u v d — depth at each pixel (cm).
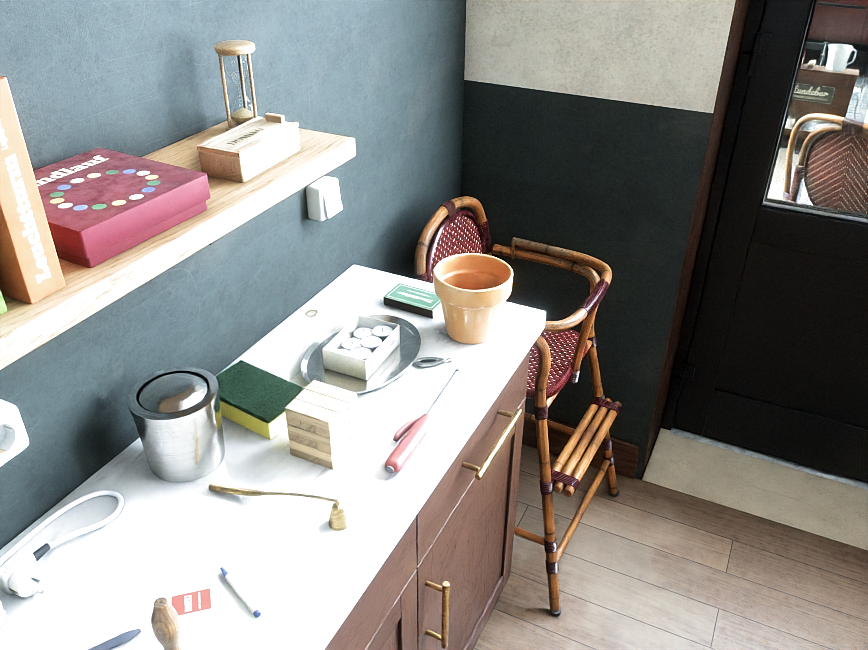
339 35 141.4
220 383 123.5
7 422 90.5
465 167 208.7
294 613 91.7
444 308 138.2
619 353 215.7
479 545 158.1
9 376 94.7
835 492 230.0
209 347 128.8
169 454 106.6
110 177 87.0
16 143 66.5
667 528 217.4
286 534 102.0
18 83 86.5
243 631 89.5
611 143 187.9
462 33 189.1
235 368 127.1
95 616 91.1
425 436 119.0
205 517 104.4
